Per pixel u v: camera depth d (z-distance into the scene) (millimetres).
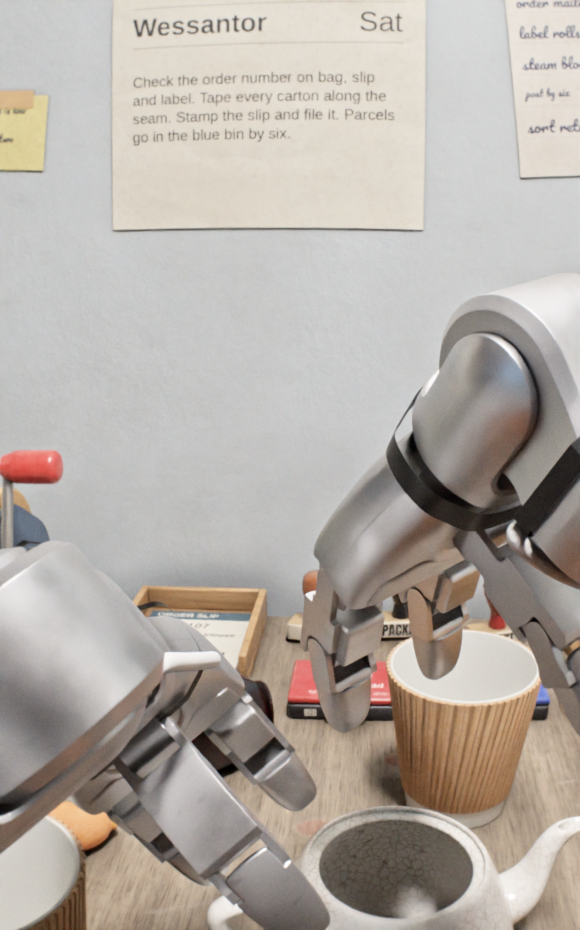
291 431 838
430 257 780
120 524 882
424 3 713
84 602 186
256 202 779
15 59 759
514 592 282
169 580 894
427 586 379
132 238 799
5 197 798
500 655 574
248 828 263
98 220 797
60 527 889
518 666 561
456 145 749
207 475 858
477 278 781
